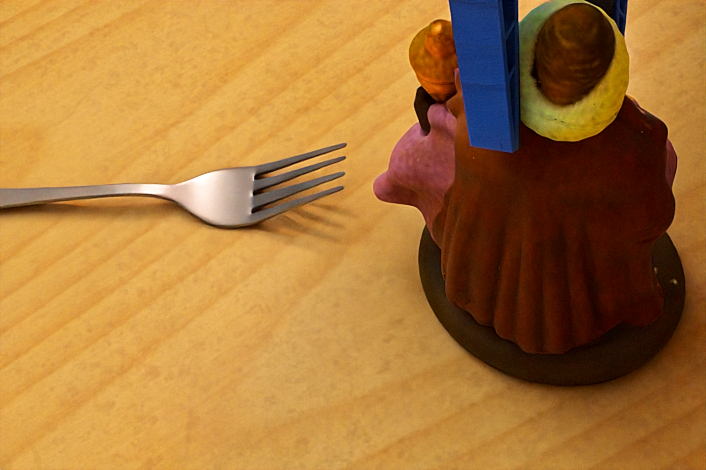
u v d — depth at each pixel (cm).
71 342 42.7
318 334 41.9
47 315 43.2
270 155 45.0
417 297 42.1
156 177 45.1
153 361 42.1
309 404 40.8
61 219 44.8
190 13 48.1
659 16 45.8
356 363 41.3
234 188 44.3
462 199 35.9
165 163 45.3
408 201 40.3
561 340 38.2
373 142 44.8
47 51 48.0
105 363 42.2
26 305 43.5
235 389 41.3
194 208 44.0
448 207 37.1
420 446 39.9
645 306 38.6
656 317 39.2
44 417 41.6
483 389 40.4
